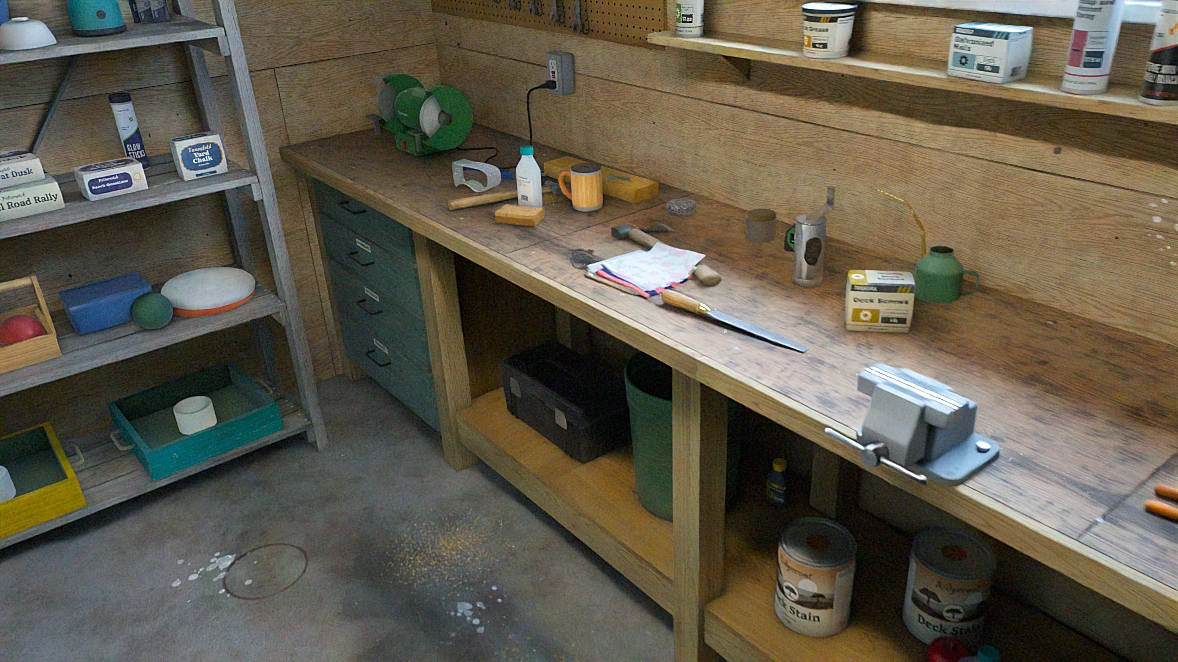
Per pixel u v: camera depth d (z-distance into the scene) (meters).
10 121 2.548
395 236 2.637
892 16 1.806
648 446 2.184
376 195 2.516
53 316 2.730
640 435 2.194
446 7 3.085
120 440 2.897
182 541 2.622
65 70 2.583
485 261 2.120
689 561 1.959
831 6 1.809
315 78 3.033
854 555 1.854
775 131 2.137
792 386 1.508
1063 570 1.153
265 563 2.521
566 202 2.396
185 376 3.058
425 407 2.876
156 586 2.459
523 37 2.823
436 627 2.277
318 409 2.943
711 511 1.901
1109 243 1.614
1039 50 1.604
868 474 2.248
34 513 2.516
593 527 2.300
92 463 2.788
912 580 1.875
